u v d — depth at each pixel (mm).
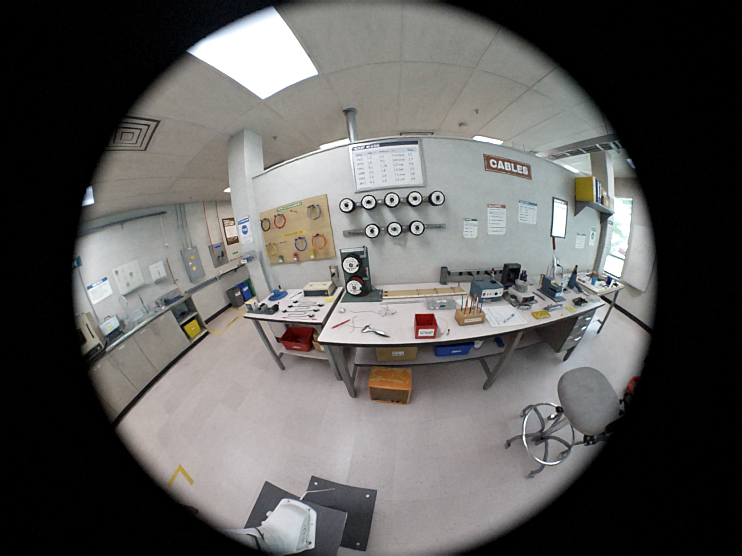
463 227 1132
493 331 661
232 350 1712
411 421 882
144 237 1003
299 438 779
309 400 1129
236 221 1297
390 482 467
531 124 643
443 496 300
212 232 2577
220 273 2769
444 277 1272
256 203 1286
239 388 1152
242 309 2946
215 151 984
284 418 933
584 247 801
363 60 425
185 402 750
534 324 592
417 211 1150
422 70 486
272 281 1603
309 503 170
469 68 335
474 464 432
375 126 1432
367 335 824
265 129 1039
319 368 1498
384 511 279
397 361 1285
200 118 434
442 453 587
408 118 1236
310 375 1409
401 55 363
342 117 1179
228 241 3080
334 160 1063
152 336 918
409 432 800
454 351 1182
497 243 1118
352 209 1128
